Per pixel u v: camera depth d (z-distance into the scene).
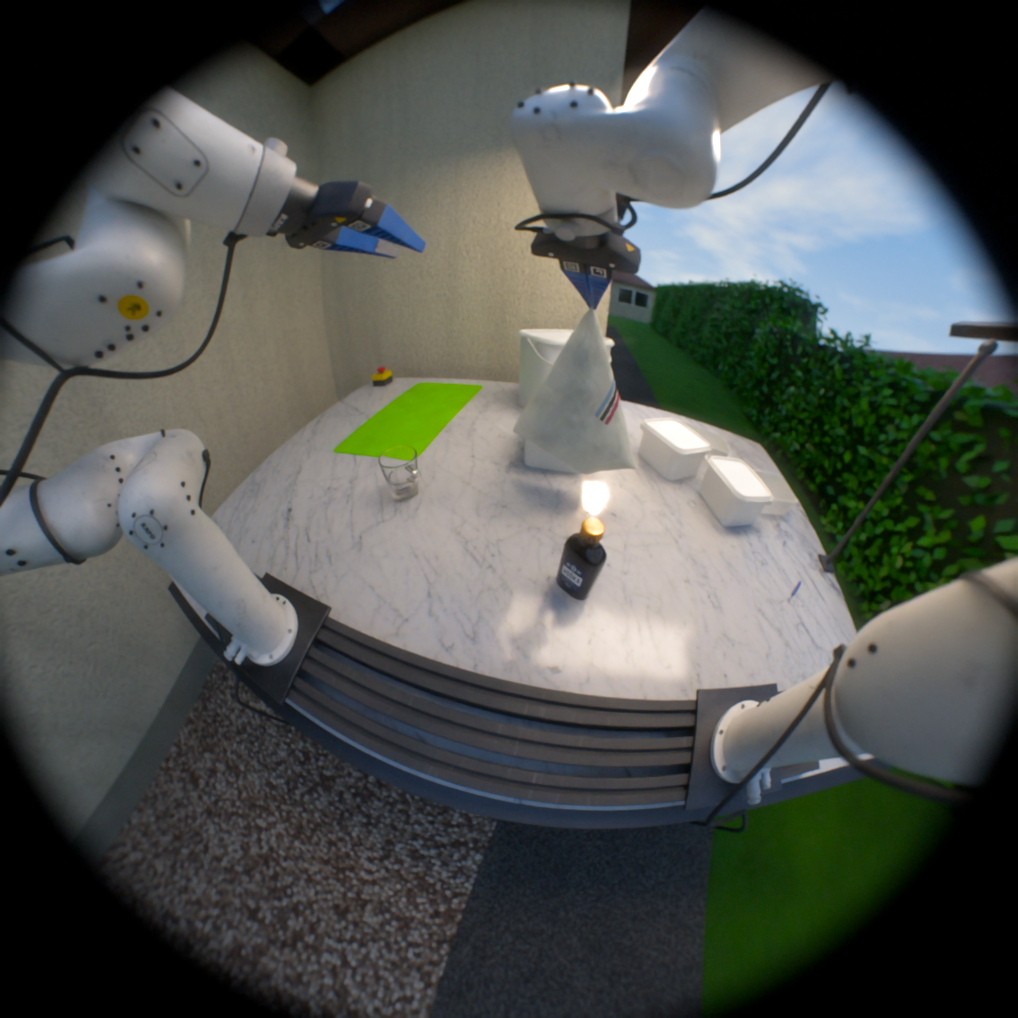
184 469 0.160
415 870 0.389
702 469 0.755
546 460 0.689
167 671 0.499
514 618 0.434
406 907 0.273
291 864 0.284
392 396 1.063
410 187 0.630
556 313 1.014
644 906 0.255
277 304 0.831
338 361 1.378
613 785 0.218
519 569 0.500
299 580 0.454
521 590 0.470
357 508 0.597
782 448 2.502
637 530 0.570
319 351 1.267
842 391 1.200
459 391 1.073
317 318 1.137
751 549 0.529
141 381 0.345
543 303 0.996
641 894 0.290
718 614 0.421
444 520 0.578
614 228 0.160
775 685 0.261
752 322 3.191
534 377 0.845
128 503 0.093
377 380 1.146
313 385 1.325
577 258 0.232
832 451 1.529
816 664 0.291
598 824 0.200
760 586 0.454
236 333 0.689
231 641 0.267
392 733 0.264
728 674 0.335
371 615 0.423
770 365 2.565
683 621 0.419
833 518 1.458
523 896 0.335
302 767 0.602
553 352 0.754
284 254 0.686
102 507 0.081
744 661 0.345
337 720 0.263
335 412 0.986
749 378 3.551
